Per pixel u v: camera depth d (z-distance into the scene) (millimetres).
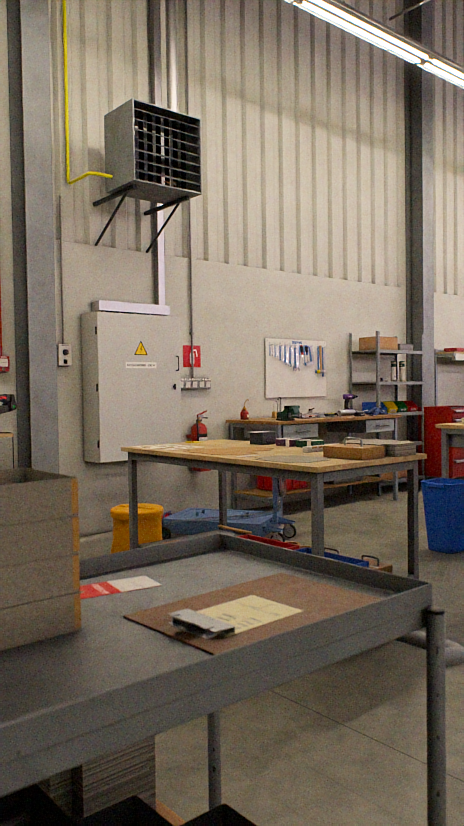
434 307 8836
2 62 5167
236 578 1174
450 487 4794
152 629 927
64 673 788
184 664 809
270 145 6946
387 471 3271
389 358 8249
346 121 7686
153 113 5254
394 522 6021
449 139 9000
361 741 2298
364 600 1032
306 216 7296
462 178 9279
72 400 5578
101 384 5437
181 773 2122
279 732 2367
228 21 6571
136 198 5575
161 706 714
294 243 7239
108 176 5293
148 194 5467
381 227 8174
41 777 629
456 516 4837
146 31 5981
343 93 7680
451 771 2110
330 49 7501
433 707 999
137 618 966
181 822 1646
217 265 6527
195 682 739
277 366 7026
